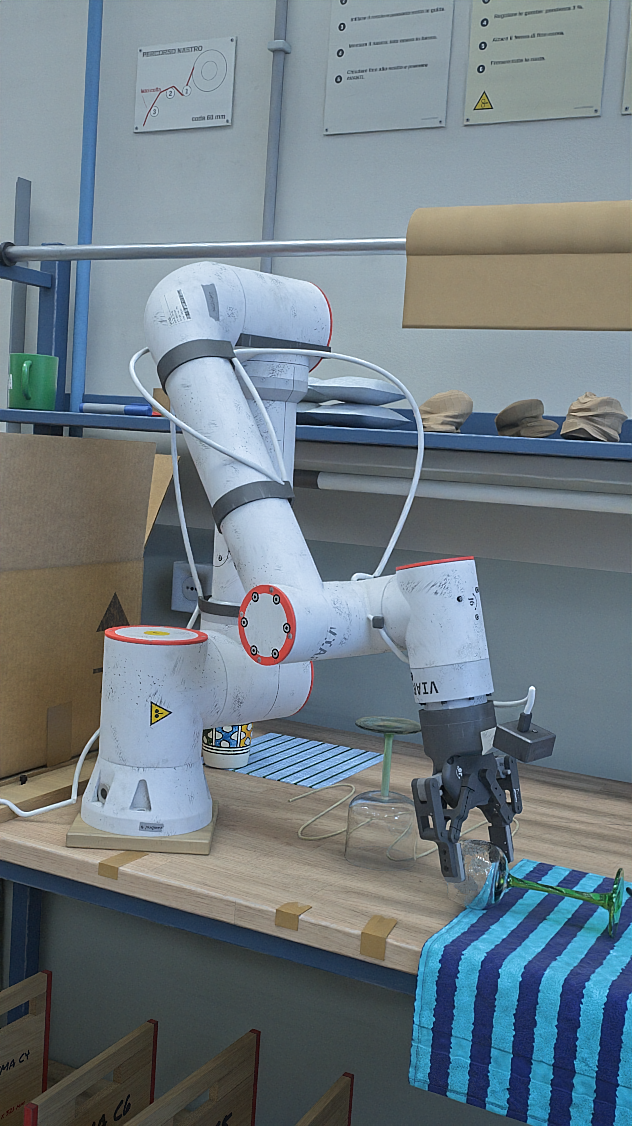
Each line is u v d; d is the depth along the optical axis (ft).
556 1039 3.371
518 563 5.951
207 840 4.280
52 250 6.342
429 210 5.301
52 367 6.402
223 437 4.038
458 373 6.045
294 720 6.582
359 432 5.265
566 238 4.959
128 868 4.099
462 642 3.809
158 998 7.102
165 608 6.939
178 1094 5.340
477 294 5.165
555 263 5.003
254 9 6.476
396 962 3.633
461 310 5.202
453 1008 3.512
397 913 3.855
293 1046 6.689
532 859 4.472
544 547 5.886
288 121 6.415
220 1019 6.906
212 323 4.254
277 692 4.680
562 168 5.752
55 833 4.409
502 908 3.921
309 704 6.534
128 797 4.294
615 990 3.347
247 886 4.005
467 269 5.180
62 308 6.966
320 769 5.522
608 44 5.623
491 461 5.234
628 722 5.739
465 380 6.030
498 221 5.102
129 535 5.393
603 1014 3.318
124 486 5.297
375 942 3.657
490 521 6.007
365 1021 6.473
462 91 5.962
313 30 6.320
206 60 6.615
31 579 4.847
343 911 3.842
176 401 4.160
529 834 4.773
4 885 7.614
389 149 6.156
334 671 6.453
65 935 7.405
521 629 5.961
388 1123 6.440
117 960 7.228
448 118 6.002
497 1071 3.455
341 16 6.229
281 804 4.955
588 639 5.808
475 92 5.918
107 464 5.162
